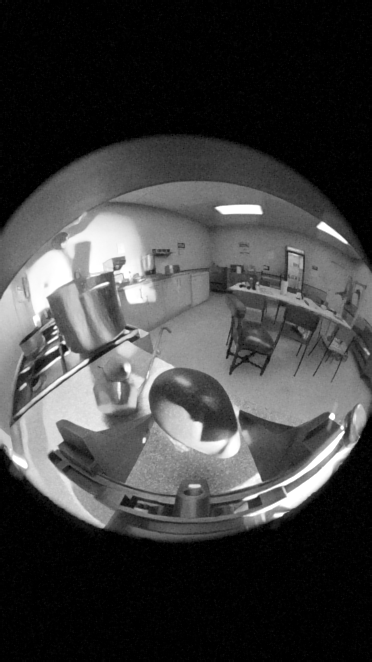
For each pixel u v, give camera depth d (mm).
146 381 256
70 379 269
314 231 954
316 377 943
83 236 1174
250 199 1101
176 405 76
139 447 73
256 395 1052
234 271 3667
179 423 73
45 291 1066
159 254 2491
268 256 2883
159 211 1936
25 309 641
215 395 81
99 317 341
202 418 72
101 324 353
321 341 1468
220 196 1279
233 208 1729
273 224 1977
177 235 2642
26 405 143
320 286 2013
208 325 2339
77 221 548
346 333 490
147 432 86
